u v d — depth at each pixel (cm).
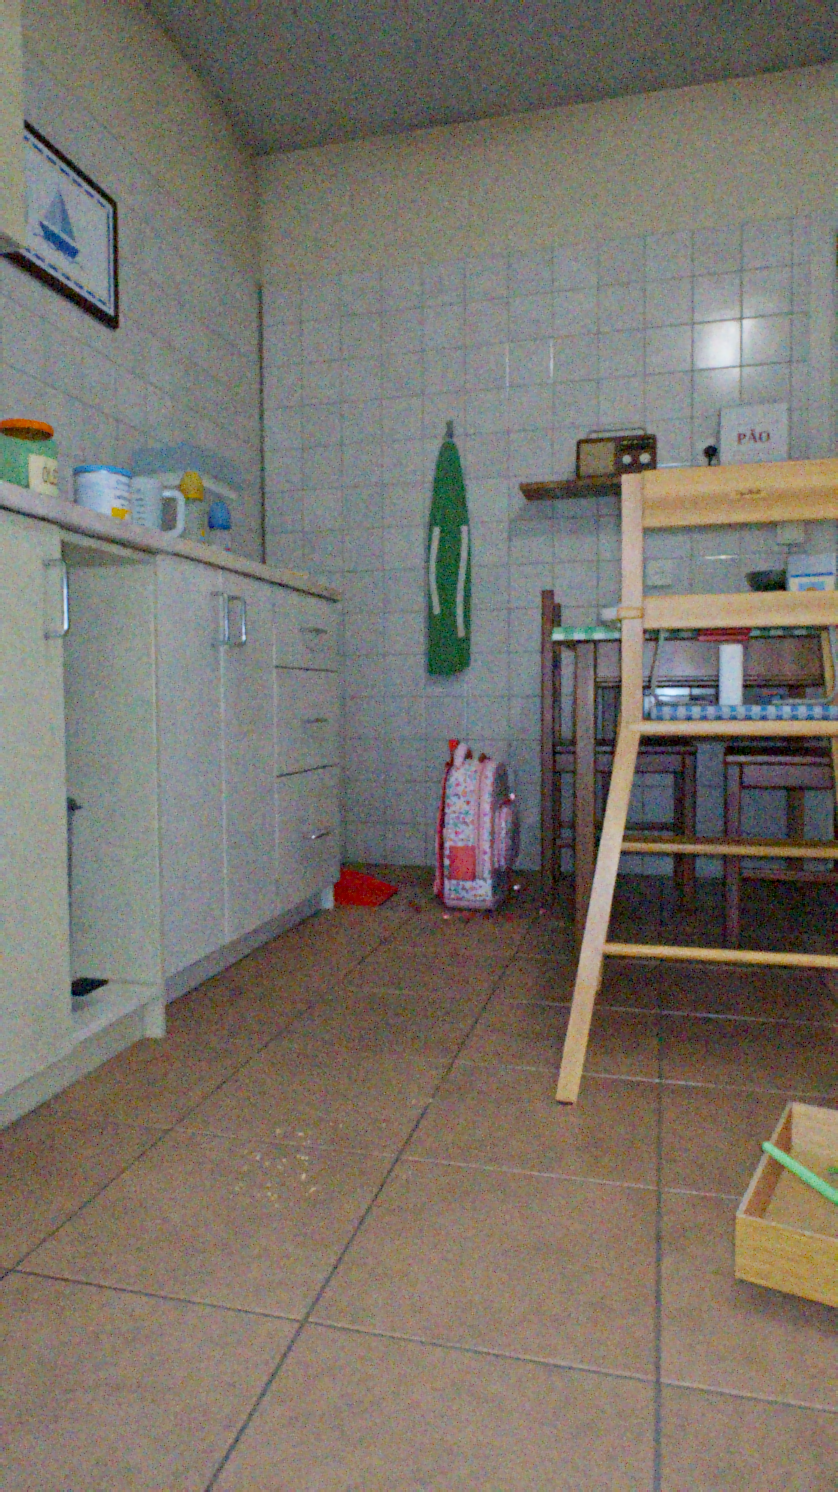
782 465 134.4
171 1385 81.1
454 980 197.5
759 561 299.1
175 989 185.9
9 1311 91.1
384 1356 84.6
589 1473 71.6
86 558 155.1
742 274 296.6
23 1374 82.5
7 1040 122.8
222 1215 108.0
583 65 287.7
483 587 322.1
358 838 337.7
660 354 303.9
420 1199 111.2
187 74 286.1
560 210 309.9
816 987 190.9
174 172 279.0
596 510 311.3
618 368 307.5
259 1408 78.4
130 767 163.4
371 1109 135.8
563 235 310.0
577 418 311.5
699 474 137.3
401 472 327.6
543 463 315.0
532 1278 95.9
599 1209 108.8
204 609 185.7
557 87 298.1
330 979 198.8
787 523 294.8
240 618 201.6
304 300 333.8
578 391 311.1
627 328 306.2
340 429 332.6
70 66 229.6
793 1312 90.2
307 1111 135.2
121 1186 114.6
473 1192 112.7
